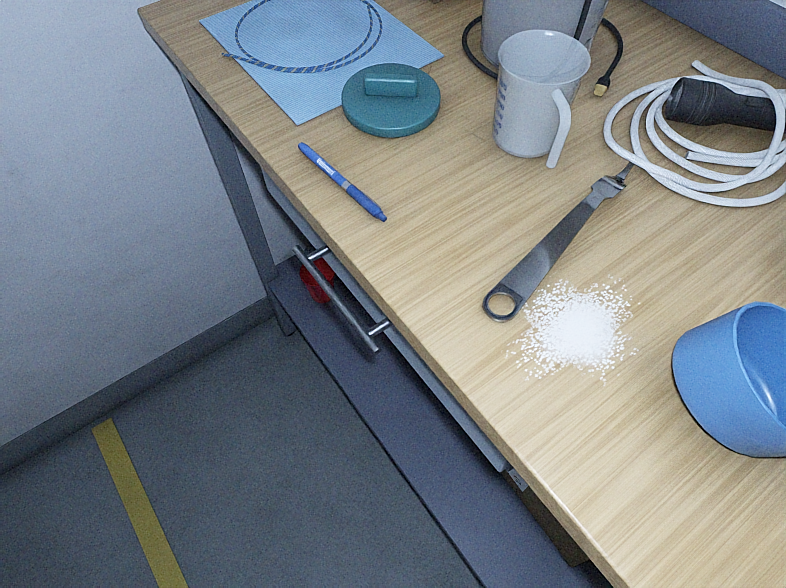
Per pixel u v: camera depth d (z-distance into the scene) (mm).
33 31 726
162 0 751
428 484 1006
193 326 1346
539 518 947
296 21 714
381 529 1216
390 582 1159
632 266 497
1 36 709
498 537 955
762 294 479
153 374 1376
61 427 1305
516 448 408
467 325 466
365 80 593
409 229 525
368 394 1104
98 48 786
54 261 984
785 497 387
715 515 381
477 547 947
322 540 1205
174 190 1033
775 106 559
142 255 1095
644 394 430
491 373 442
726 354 355
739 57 662
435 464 1025
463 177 561
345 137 597
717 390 363
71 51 768
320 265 1198
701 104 565
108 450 1321
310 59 669
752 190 545
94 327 1152
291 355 1453
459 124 605
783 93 569
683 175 558
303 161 577
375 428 1065
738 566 364
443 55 670
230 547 1201
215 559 1188
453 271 497
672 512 382
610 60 663
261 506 1246
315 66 656
